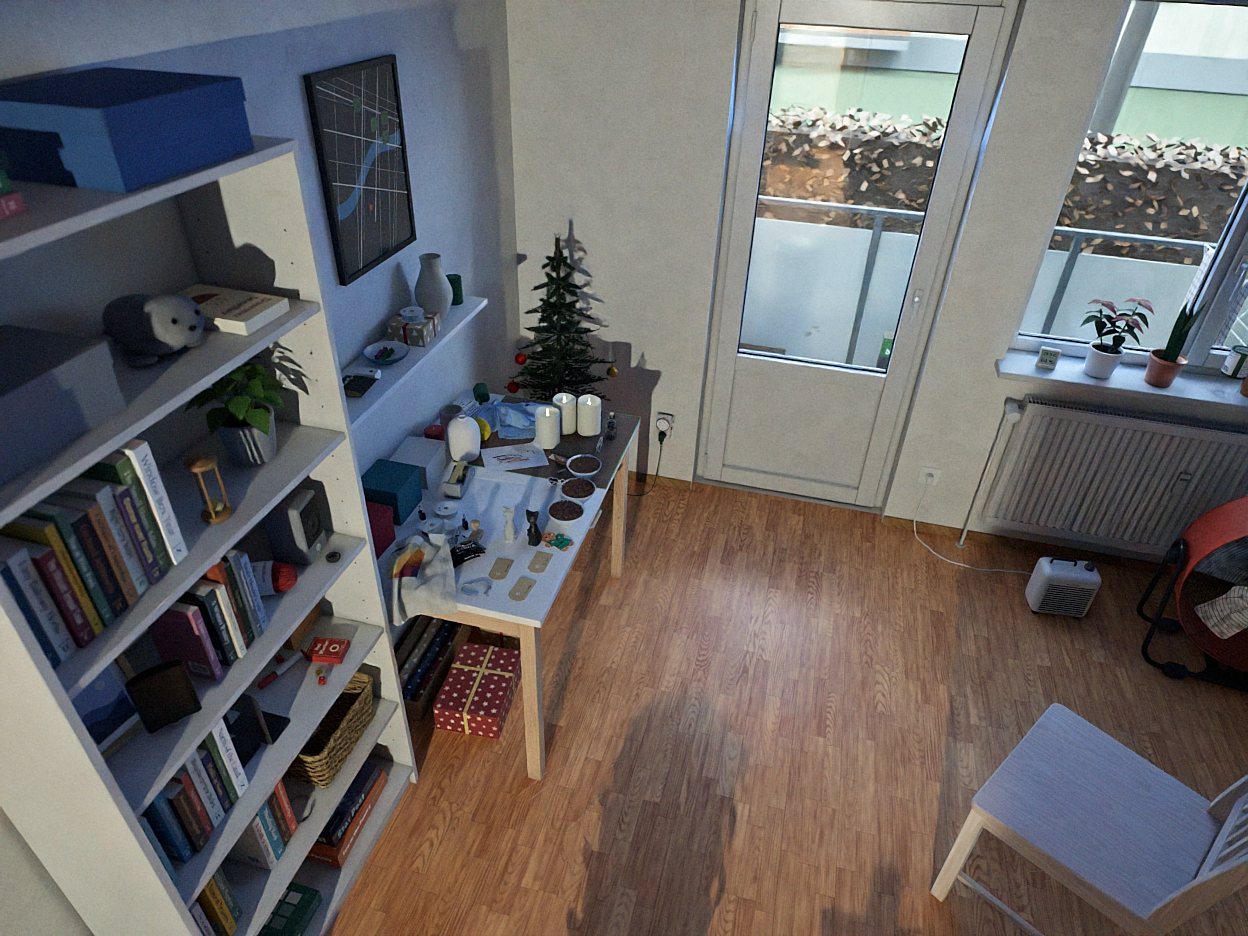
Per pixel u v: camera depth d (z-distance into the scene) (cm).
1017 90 261.1
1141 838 190.9
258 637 164.2
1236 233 277.4
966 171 288.9
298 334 163.0
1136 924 178.3
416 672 280.1
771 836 238.1
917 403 330.4
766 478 381.6
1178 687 290.8
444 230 271.0
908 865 231.9
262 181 145.6
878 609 320.1
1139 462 309.2
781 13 274.8
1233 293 282.1
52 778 127.2
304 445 169.6
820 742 266.5
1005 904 223.2
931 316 321.0
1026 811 196.0
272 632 165.8
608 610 315.0
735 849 234.4
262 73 173.8
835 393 351.0
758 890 224.5
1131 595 331.5
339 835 216.2
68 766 123.0
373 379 217.4
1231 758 265.8
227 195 149.2
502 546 229.6
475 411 291.2
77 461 109.4
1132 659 301.7
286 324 148.4
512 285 341.2
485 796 246.2
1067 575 307.5
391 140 226.1
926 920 218.9
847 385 344.6
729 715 274.5
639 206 315.1
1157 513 318.8
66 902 160.4
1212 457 300.6
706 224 312.1
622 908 219.2
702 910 219.4
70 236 132.3
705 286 326.3
